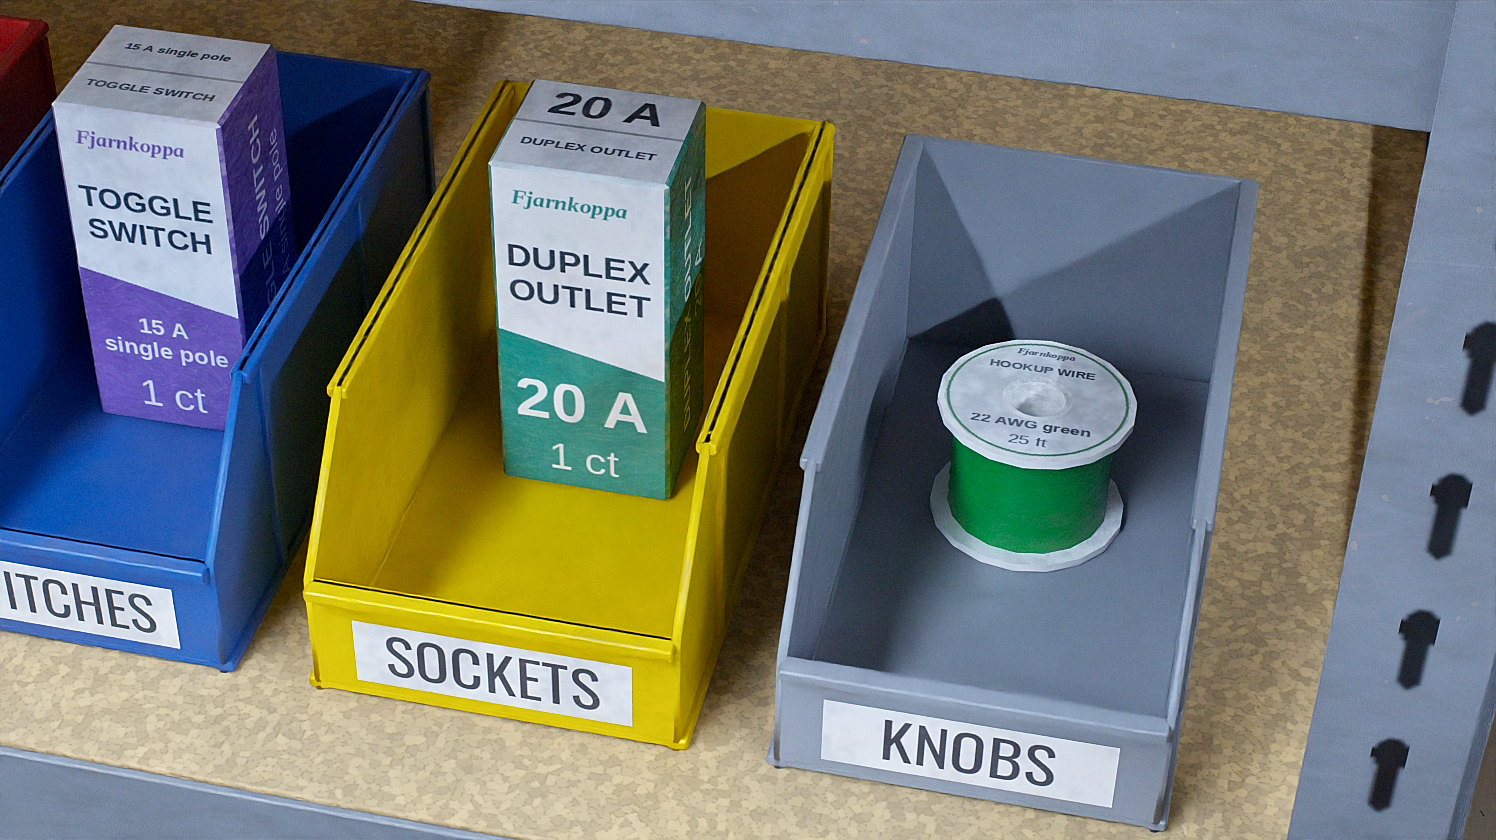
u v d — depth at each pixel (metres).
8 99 0.839
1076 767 0.689
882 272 0.756
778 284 0.752
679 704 0.708
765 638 0.753
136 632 0.736
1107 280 0.825
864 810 0.703
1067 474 0.756
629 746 0.719
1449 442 0.548
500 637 0.707
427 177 0.853
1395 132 0.960
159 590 0.724
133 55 0.770
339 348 0.793
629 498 0.793
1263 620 0.761
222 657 0.735
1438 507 0.558
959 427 0.756
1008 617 0.756
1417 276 0.526
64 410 0.821
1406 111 0.509
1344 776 0.610
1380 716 0.597
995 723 0.687
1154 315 0.829
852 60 0.992
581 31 1.005
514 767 0.713
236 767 0.711
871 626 0.752
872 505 0.792
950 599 0.761
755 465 0.773
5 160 0.844
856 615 0.755
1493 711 0.589
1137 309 0.829
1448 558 0.566
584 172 0.726
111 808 0.719
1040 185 0.809
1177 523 0.788
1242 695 0.738
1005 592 0.764
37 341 0.821
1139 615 0.757
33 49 0.851
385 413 0.752
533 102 0.753
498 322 0.763
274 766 0.712
